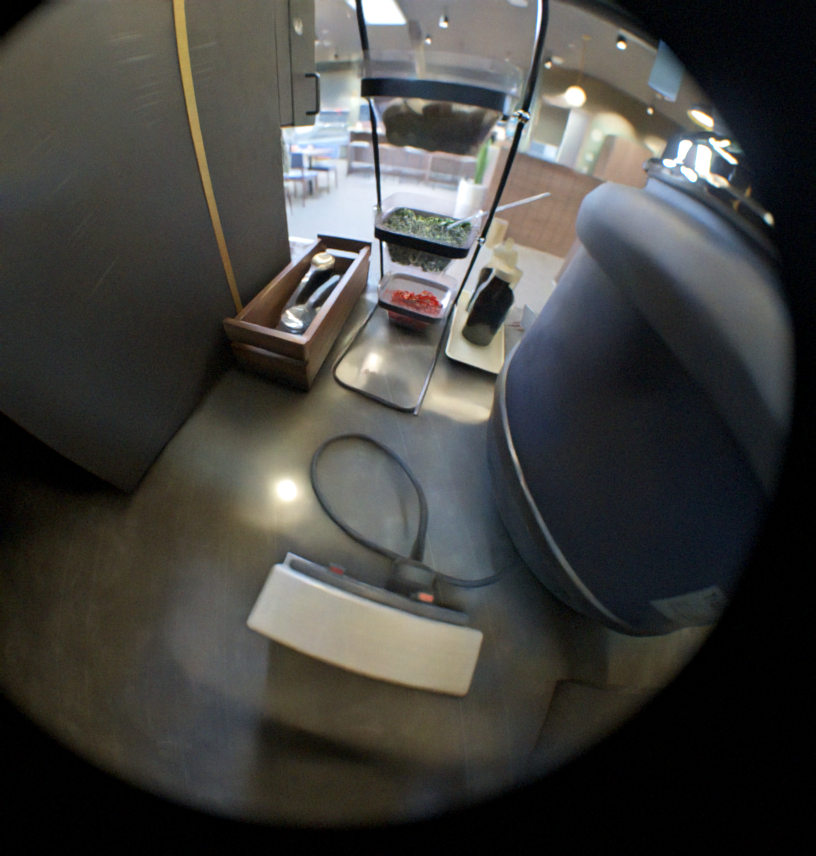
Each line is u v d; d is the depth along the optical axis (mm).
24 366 130
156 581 201
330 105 6370
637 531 77
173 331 261
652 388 76
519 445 169
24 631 125
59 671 111
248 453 297
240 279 343
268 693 144
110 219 161
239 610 192
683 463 59
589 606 101
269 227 367
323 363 392
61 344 154
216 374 353
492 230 2739
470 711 122
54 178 111
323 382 368
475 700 128
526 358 185
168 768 70
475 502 256
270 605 120
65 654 127
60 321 149
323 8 2159
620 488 88
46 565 186
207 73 172
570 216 2491
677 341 59
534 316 391
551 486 134
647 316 72
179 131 181
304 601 122
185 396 305
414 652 102
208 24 138
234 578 211
